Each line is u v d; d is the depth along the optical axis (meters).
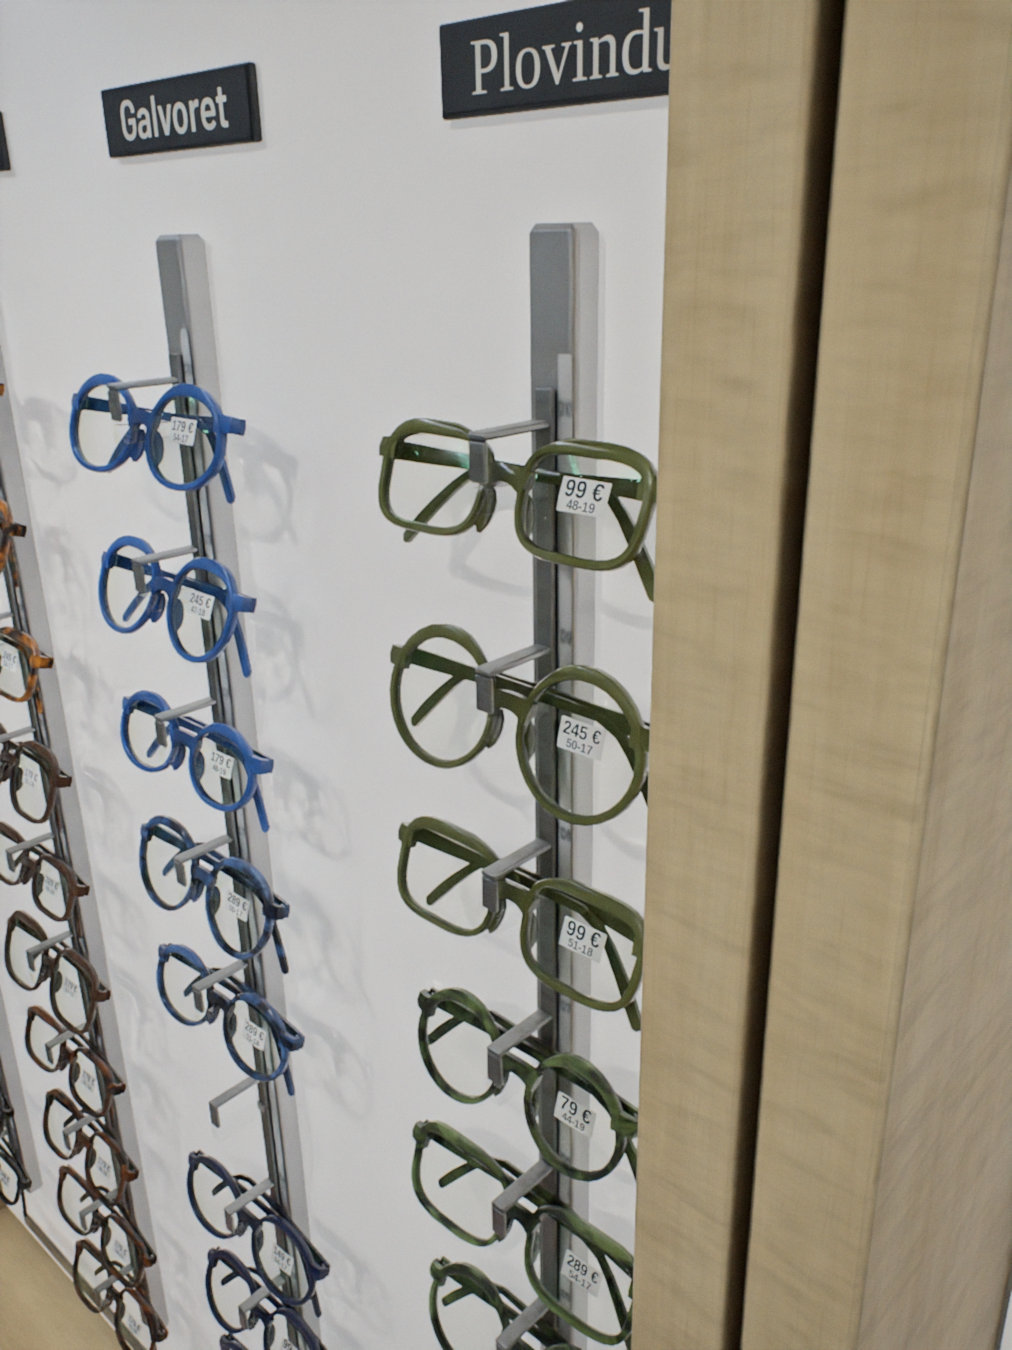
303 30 0.444
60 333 0.639
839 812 0.225
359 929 0.600
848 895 0.229
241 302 0.519
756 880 0.246
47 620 0.752
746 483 0.218
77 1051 0.843
